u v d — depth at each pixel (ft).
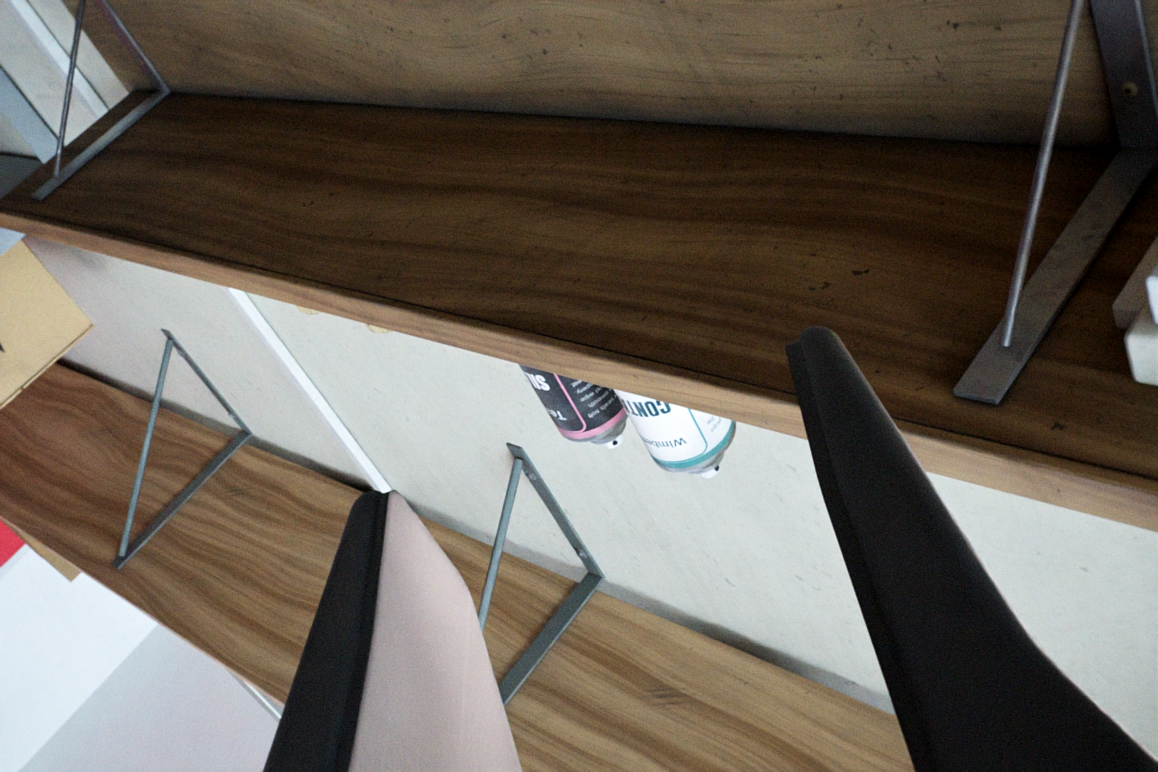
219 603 6.636
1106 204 2.111
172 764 10.870
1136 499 1.722
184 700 11.387
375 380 5.657
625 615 5.417
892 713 4.747
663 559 5.062
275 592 6.508
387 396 5.709
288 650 6.154
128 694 11.772
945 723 0.190
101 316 7.924
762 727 4.749
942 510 0.219
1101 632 3.486
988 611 0.200
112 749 11.327
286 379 6.468
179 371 7.696
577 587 5.629
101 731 11.562
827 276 2.303
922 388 2.010
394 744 0.253
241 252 3.395
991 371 1.956
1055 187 2.215
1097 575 3.307
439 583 0.297
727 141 2.769
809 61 2.525
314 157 3.635
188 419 8.099
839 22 2.405
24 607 11.415
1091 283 2.018
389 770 0.248
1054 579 3.444
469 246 2.914
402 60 3.460
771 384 2.163
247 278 3.307
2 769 11.552
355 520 0.283
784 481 3.989
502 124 3.283
